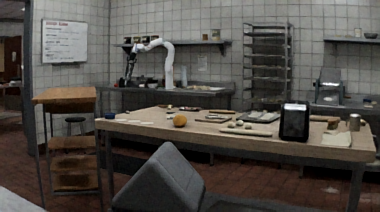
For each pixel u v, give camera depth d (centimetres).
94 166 298.1
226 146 166.3
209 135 170.4
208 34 432.0
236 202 235.4
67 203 267.8
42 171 346.2
